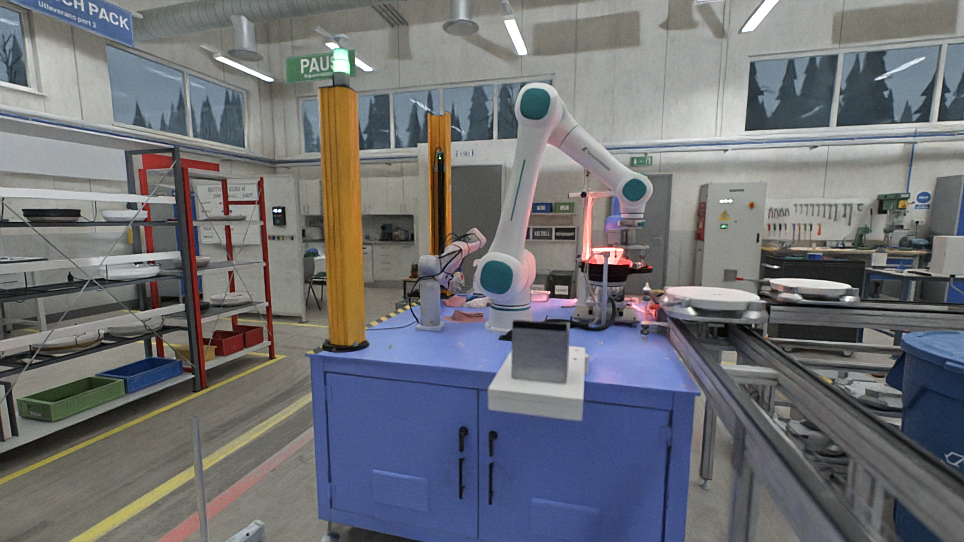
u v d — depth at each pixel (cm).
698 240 697.4
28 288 254.8
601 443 136.0
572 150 175.9
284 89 882.7
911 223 626.0
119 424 273.2
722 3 656.3
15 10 503.5
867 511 90.0
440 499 154.9
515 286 172.8
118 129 605.1
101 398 269.5
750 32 651.2
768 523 184.4
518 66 750.2
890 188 628.6
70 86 551.4
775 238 672.0
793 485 71.3
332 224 160.8
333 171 158.5
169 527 181.9
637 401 131.3
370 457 160.9
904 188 624.1
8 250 498.2
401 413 154.7
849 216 638.9
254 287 558.0
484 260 175.8
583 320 214.1
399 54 806.3
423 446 154.0
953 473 70.5
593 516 139.2
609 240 196.7
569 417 107.8
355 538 175.6
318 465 168.1
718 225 653.4
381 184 814.2
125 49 621.8
